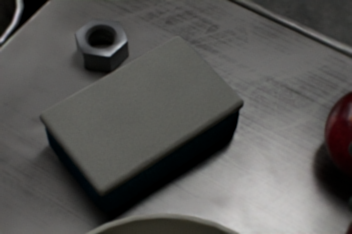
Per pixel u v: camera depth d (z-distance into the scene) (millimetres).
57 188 402
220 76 450
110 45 463
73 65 453
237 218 393
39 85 443
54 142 396
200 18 477
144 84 404
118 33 447
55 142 395
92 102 396
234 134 425
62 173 408
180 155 394
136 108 394
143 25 473
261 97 441
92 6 482
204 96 400
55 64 453
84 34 446
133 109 394
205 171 410
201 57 458
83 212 394
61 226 389
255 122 430
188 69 411
